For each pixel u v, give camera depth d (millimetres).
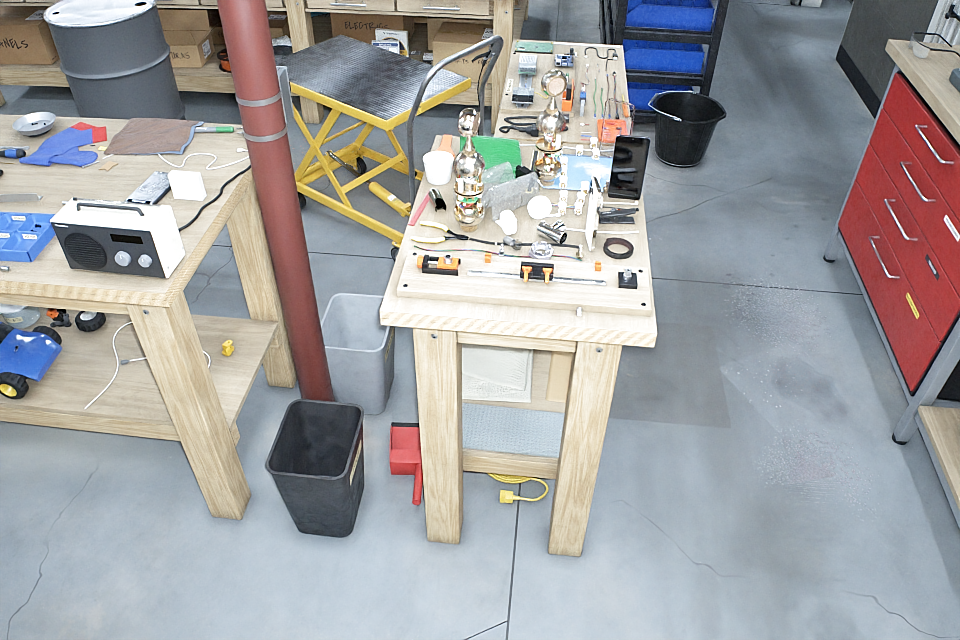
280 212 1654
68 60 3058
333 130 3780
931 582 1921
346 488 1867
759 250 3033
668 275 2903
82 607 1856
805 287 2855
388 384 2371
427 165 1702
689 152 3446
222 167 1793
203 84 3849
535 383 2055
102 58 3031
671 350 2587
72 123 1971
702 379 2483
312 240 3061
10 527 2027
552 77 1548
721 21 3337
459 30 3719
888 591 1904
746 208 3266
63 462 2201
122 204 1444
